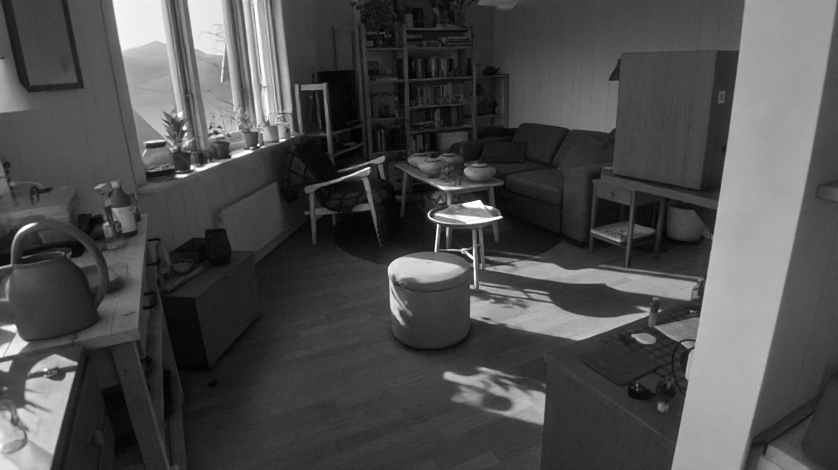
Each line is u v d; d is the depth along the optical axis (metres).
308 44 4.707
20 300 0.944
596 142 4.083
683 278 3.166
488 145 5.050
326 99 4.244
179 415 1.836
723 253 0.764
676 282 3.114
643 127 0.910
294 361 2.426
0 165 1.605
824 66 0.592
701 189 0.843
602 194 3.450
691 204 0.924
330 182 3.840
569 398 1.238
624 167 0.963
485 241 3.980
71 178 2.034
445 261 2.523
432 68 5.399
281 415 2.039
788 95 0.637
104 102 2.206
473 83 5.563
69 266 0.992
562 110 5.082
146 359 1.524
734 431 0.793
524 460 1.754
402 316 2.450
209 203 3.096
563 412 1.270
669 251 3.628
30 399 0.787
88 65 2.106
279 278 3.424
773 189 0.678
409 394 2.148
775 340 0.743
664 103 0.864
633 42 4.161
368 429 1.943
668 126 0.867
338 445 1.863
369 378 2.272
